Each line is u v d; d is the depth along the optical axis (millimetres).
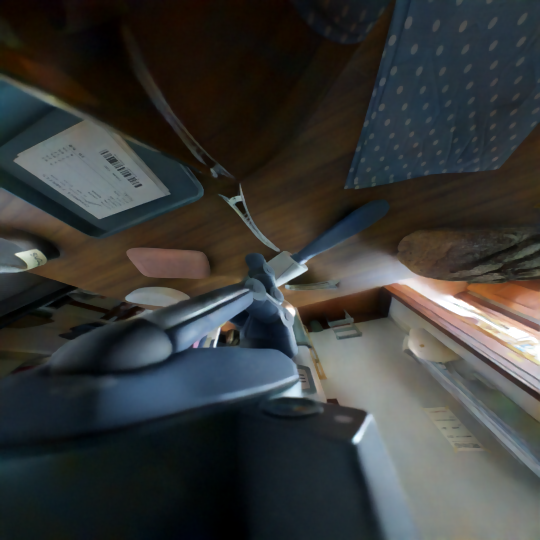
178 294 244
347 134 113
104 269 203
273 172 129
